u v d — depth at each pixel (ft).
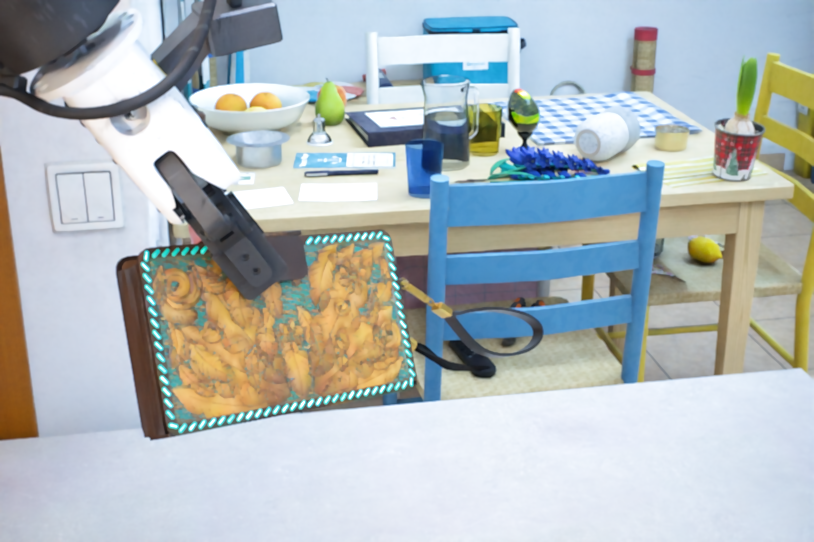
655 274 9.020
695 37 15.502
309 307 2.535
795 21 15.674
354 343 2.595
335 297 2.584
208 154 2.209
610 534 3.983
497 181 7.841
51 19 2.049
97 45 2.208
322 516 4.084
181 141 2.181
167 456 4.450
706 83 15.764
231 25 2.226
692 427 4.643
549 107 9.608
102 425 4.853
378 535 3.980
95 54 2.164
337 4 14.511
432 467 4.375
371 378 2.609
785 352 9.307
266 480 4.295
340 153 8.427
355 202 7.498
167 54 2.237
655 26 15.349
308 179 7.935
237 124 8.648
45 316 4.641
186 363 2.319
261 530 4.008
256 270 2.393
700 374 10.770
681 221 7.900
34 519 4.070
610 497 4.189
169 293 2.320
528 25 15.039
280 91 9.331
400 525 4.034
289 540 3.955
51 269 4.577
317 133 8.670
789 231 14.195
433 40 10.488
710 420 4.694
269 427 4.649
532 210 6.668
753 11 15.517
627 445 4.518
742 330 8.299
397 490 4.233
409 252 7.626
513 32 10.483
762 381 4.999
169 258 2.335
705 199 7.718
